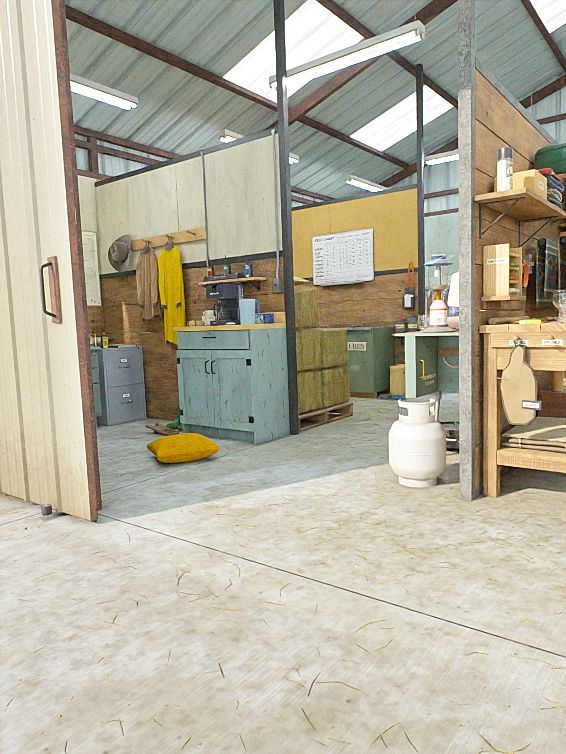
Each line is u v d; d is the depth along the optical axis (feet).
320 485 10.173
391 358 21.645
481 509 8.602
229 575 6.693
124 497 9.896
